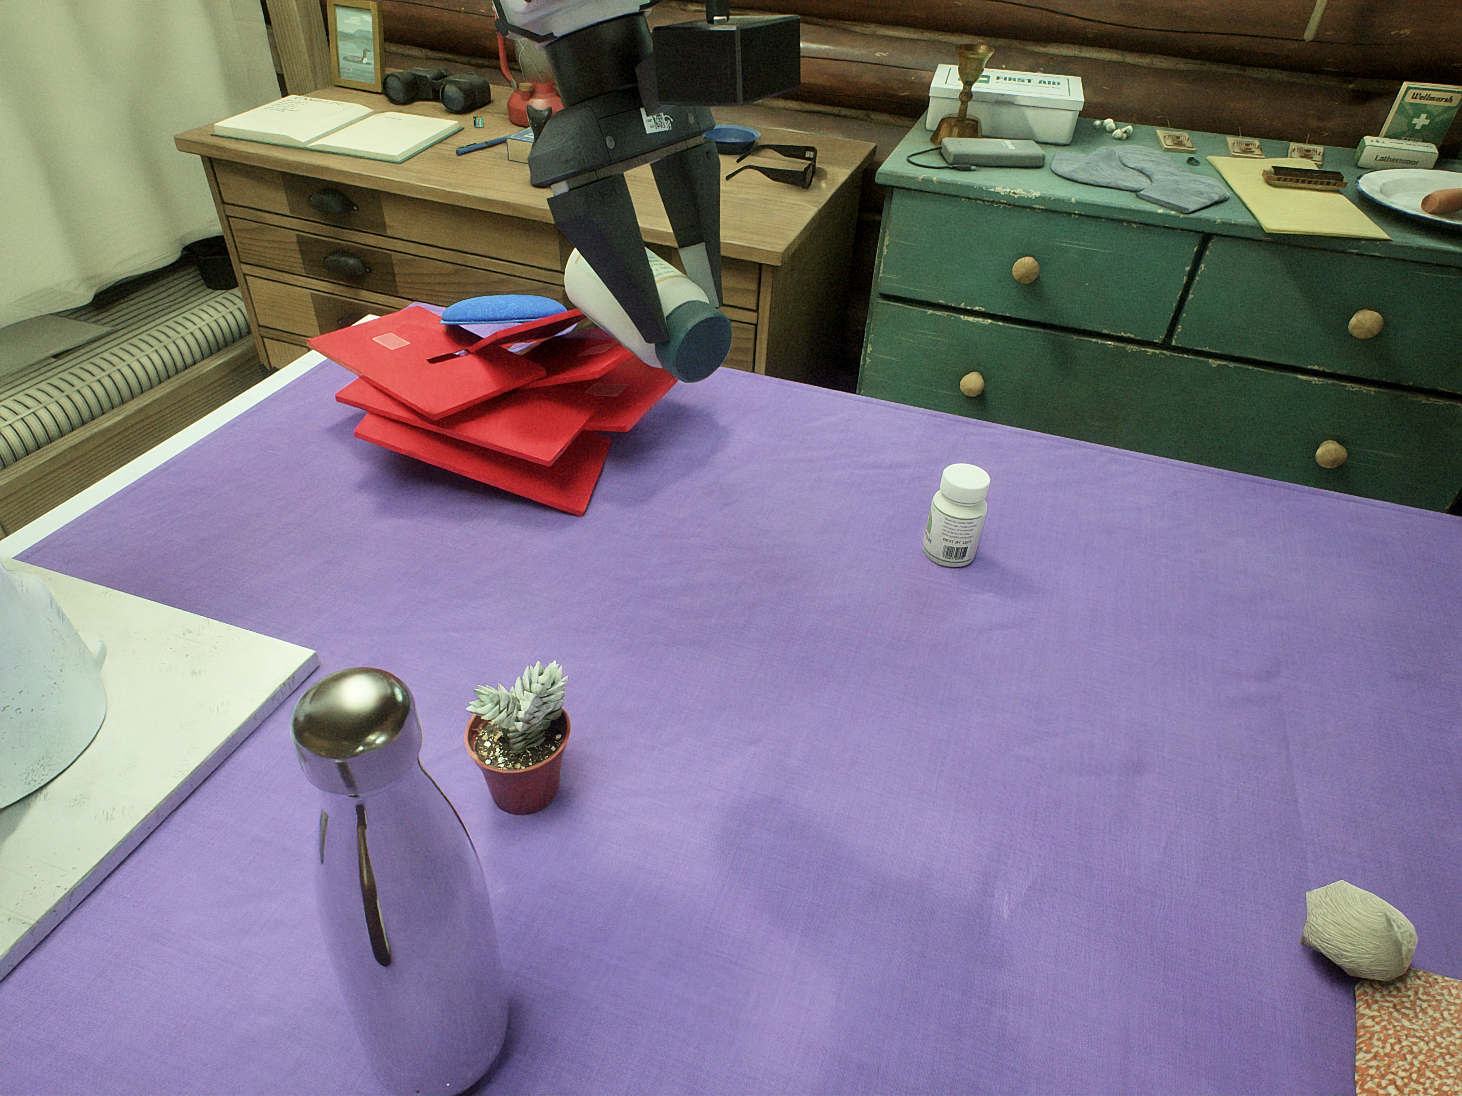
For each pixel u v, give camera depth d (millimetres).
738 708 698
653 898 577
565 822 616
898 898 585
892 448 989
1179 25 1570
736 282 1443
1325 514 929
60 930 548
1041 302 1409
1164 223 1292
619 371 1000
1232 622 799
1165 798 654
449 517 862
